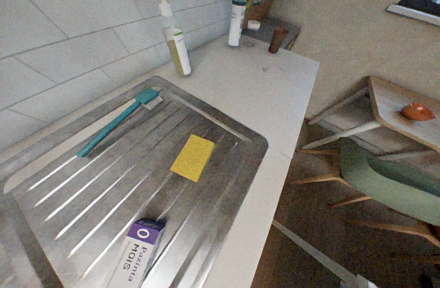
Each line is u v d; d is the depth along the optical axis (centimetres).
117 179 20.3
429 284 73.8
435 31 58.3
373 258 82.1
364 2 65.3
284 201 98.2
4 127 19.8
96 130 24.8
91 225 16.9
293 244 83.4
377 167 74.6
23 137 22.3
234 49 51.1
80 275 14.3
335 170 76.8
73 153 22.2
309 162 119.5
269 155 25.2
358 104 101.5
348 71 93.3
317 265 78.2
